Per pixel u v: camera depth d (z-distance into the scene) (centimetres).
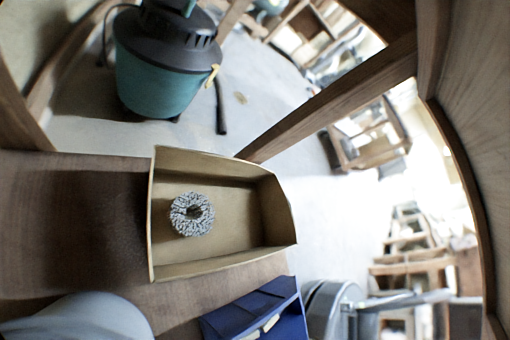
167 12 25.4
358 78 23.1
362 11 27.4
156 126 55.3
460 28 6.2
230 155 75.5
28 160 13.9
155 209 27.9
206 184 37.8
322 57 222.8
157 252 25.1
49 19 15.3
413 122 531.8
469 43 6.3
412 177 535.9
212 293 28.7
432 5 6.1
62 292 12.0
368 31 209.0
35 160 14.9
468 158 15.6
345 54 262.0
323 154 155.7
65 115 32.4
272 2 127.4
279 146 42.9
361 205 188.9
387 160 168.6
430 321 58.1
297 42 185.4
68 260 14.8
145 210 27.1
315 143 152.1
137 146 48.0
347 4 30.0
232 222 38.5
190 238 30.4
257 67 135.8
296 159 115.0
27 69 15.3
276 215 40.5
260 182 47.1
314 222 101.1
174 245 27.7
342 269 104.6
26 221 11.7
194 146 64.1
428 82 15.8
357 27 161.7
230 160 31.4
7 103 7.0
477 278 60.6
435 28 7.8
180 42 31.5
